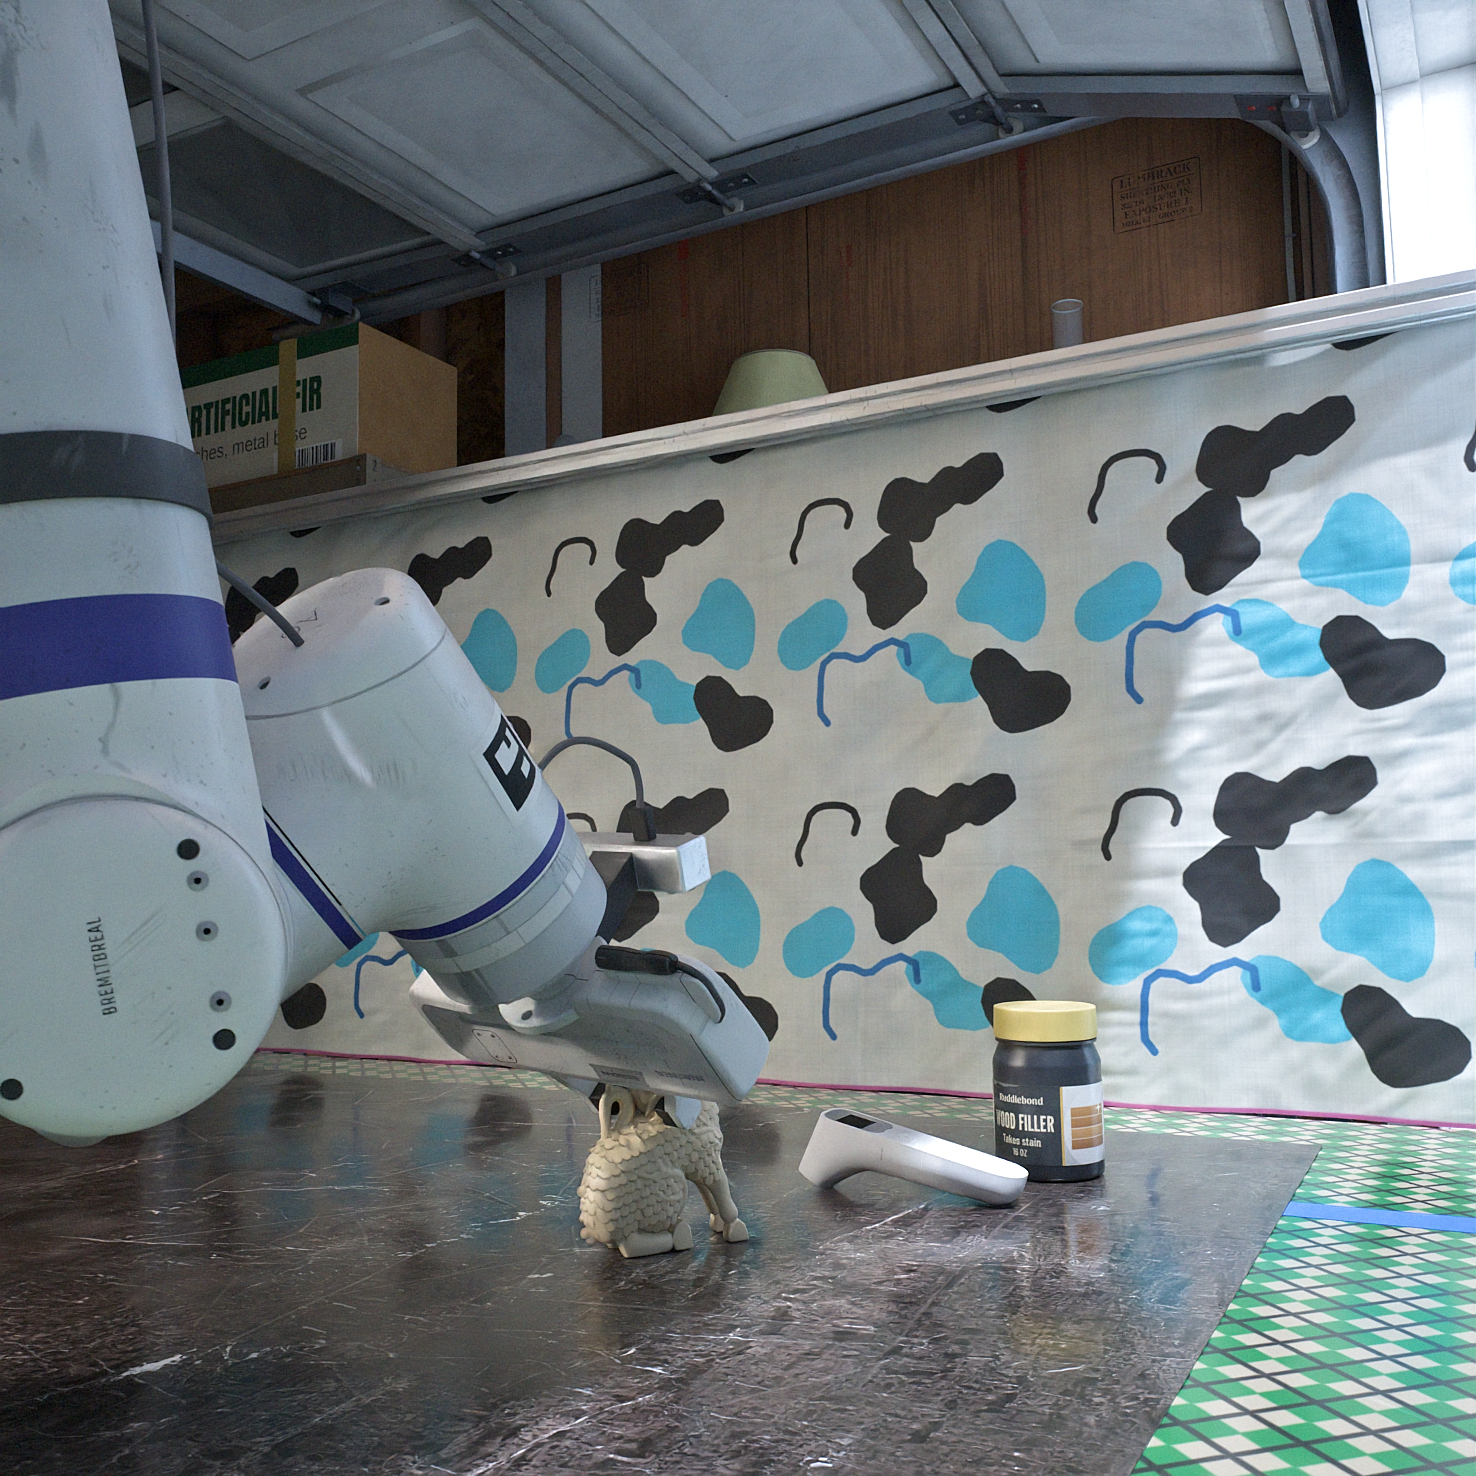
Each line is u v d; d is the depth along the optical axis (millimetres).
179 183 3443
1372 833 1101
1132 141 2447
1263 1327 610
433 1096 1285
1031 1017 902
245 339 3670
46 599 407
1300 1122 1087
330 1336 617
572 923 640
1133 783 1186
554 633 1495
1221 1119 1105
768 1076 1337
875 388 1294
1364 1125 1070
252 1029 408
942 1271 699
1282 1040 1127
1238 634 1166
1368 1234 758
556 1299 665
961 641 1275
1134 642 1196
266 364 2867
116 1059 393
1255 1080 1134
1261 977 1138
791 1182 905
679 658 1421
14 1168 994
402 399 2852
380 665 550
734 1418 516
